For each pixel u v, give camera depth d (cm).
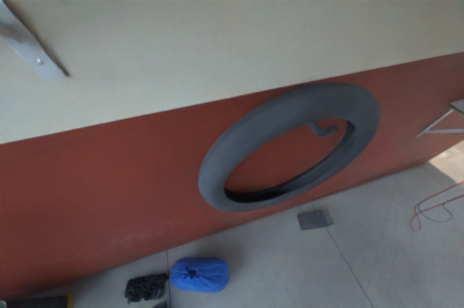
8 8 16.6
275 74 32.3
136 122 31.2
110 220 57.4
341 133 58.9
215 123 37.4
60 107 25.3
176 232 89.7
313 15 26.0
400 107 56.9
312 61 32.5
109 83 24.8
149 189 49.8
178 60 25.2
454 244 113.6
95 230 59.9
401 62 40.1
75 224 52.6
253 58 28.5
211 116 35.5
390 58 38.0
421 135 86.8
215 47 25.4
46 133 27.6
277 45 28.0
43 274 79.0
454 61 45.9
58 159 32.2
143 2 19.4
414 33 34.6
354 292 99.4
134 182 45.0
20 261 61.3
